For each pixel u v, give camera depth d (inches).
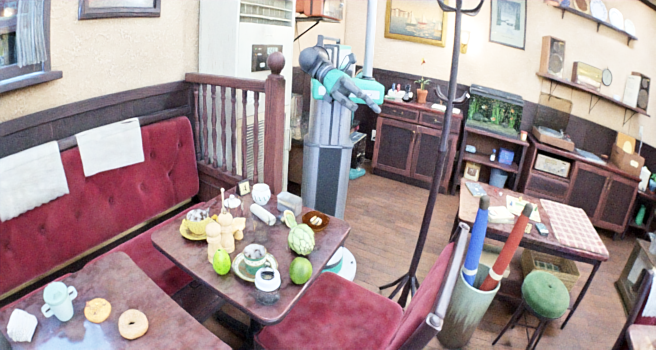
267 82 51.04
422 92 115.01
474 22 102.55
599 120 75.95
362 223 92.73
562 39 73.58
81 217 41.94
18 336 16.17
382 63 130.41
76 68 41.27
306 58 32.61
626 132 66.48
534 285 38.43
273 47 70.16
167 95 61.10
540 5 82.83
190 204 69.71
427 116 108.62
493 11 96.00
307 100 117.26
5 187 28.76
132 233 55.91
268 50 68.71
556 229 45.48
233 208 48.42
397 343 24.95
